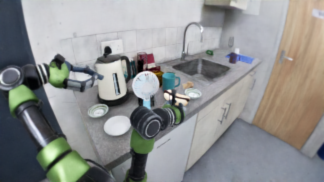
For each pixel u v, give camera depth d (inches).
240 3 50.45
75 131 36.87
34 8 21.41
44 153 9.09
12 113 9.50
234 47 68.23
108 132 19.87
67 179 8.67
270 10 49.34
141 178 15.68
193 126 32.02
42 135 9.92
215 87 33.74
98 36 32.09
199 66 56.92
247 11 57.39
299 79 47.39
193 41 57.07
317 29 36.80
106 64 23.71
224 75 40.16
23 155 34.56
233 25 65.12
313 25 37.65
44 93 28.28
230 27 66.70
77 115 35.77
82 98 28.69
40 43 24.52
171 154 29.91
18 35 25.89
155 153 25.08
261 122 66.35
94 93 30.63
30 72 11.41
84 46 30.77
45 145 9.58
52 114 31.01
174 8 44.47
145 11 38.10
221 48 74.39
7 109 28.60
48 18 23.88
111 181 9.16
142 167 15.48
